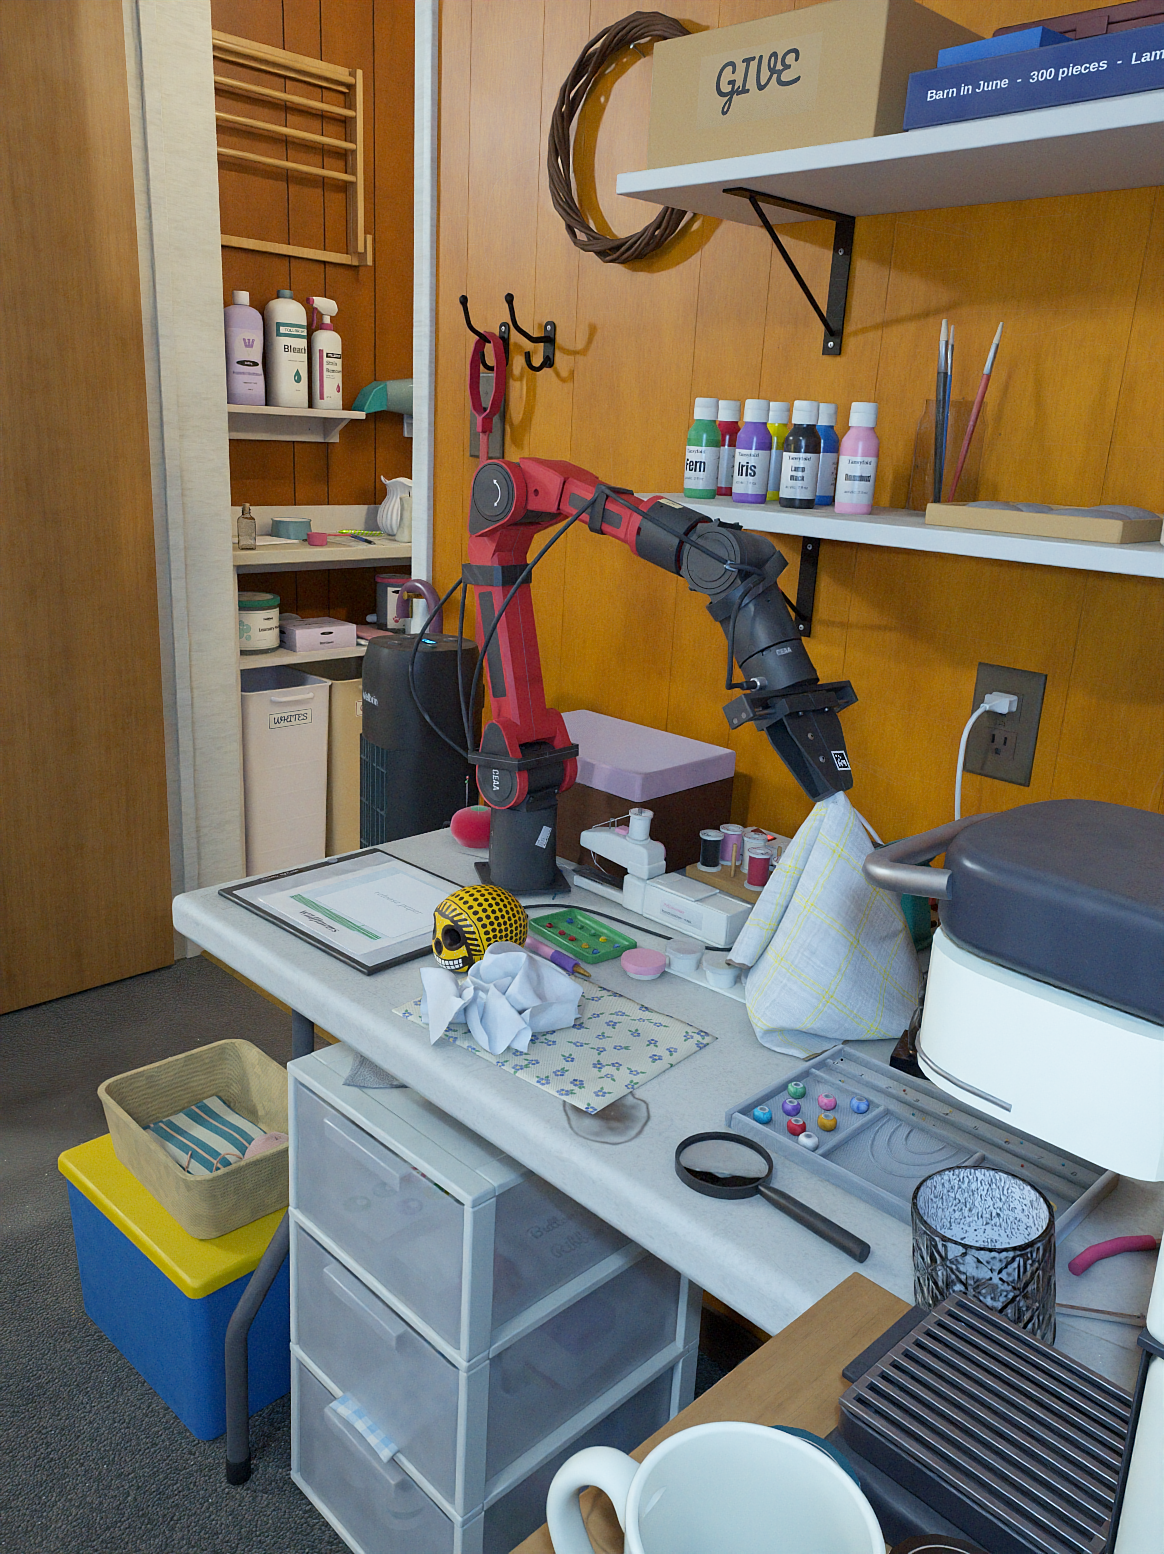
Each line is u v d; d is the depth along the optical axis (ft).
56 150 7.090
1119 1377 2.173
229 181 9.262
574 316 5.067
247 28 9.109
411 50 10.080
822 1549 1.349
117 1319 5.253
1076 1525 1.478
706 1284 2.485
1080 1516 1.482
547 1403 5.015
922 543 3.310
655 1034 3.255
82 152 7.188
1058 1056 1.295
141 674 8.157
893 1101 2.973
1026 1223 2.236
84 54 7.085
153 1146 4.867
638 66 4.633
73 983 8.336
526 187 5.146
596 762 4.319
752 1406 1.805
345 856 4.383
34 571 7.523
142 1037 7.902
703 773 4.435
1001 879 1.314
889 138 3.201
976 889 1.338
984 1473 1.531
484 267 5.406
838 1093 2.994
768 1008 3.229
